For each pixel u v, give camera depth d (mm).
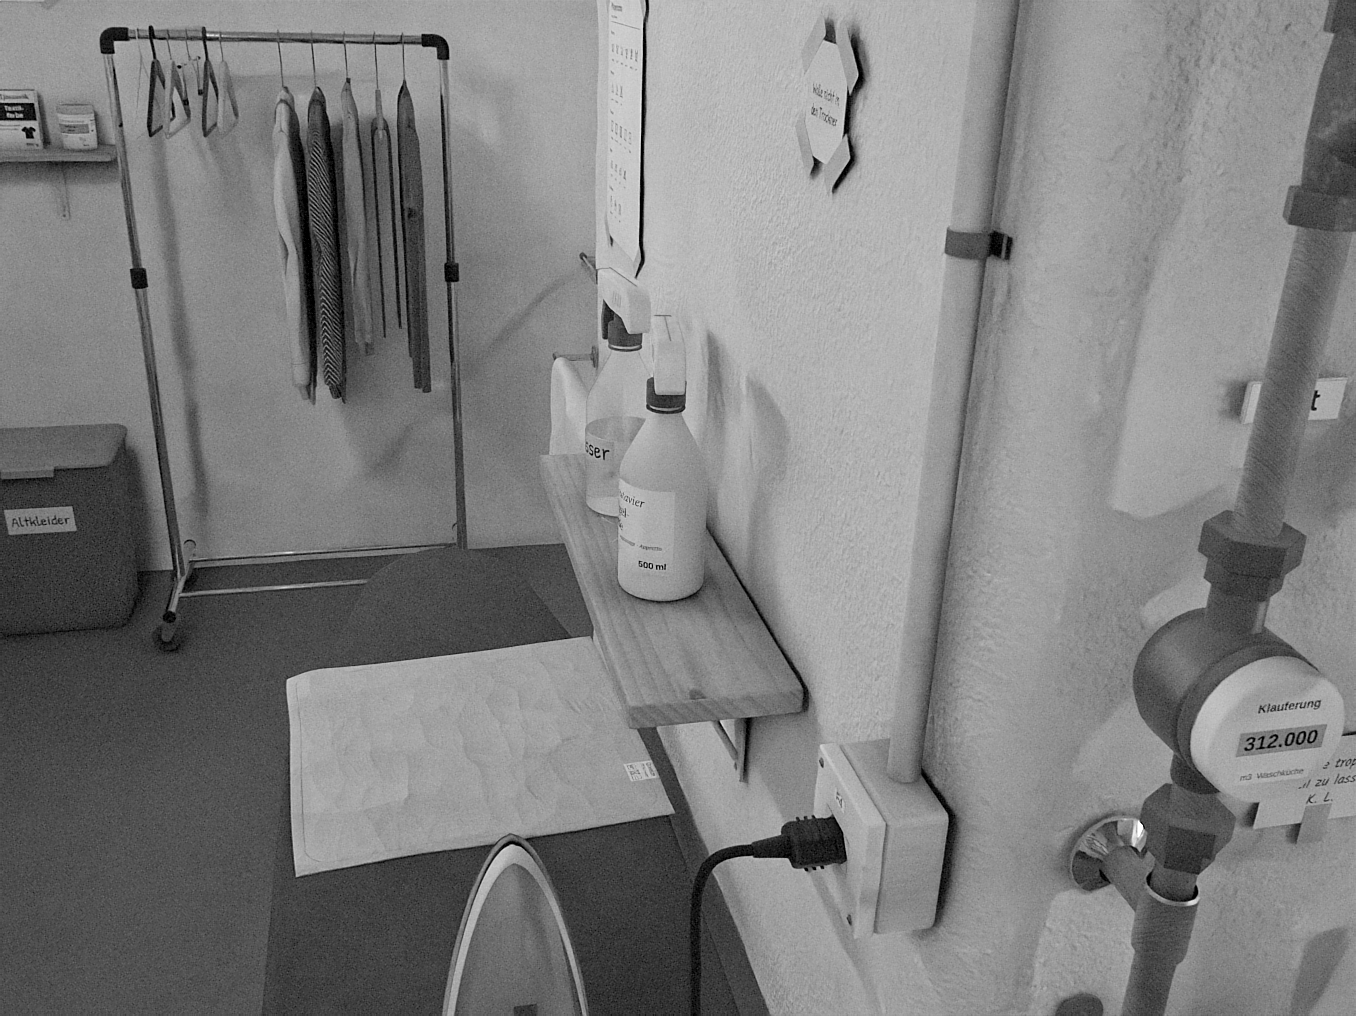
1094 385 621
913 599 705
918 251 737
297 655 3322
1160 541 664
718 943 1332
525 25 3393
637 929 1173
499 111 3464
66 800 2731
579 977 938
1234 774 592
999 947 757
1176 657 614
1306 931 807
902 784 749
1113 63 563
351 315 3589
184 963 2306
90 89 3219
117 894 2467
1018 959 761
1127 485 646
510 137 3498
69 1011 2194
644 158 1448
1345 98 511
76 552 3305
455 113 3441
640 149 1444
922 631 709
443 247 3575
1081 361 618
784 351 977
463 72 3404
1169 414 636
